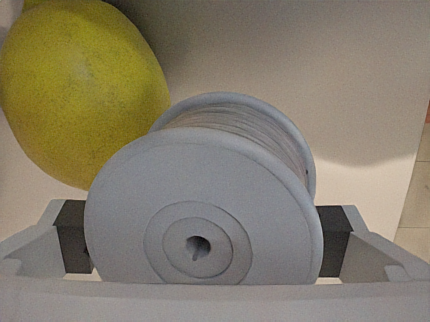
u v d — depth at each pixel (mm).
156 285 84
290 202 101
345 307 80
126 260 115
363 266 117
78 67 147
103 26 158
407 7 181
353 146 234
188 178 103
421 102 211
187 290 83
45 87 146
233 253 110
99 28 156
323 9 188
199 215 107
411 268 103
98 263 117
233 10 193
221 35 202
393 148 231
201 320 76
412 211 1436
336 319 77
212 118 121
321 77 210
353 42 196
